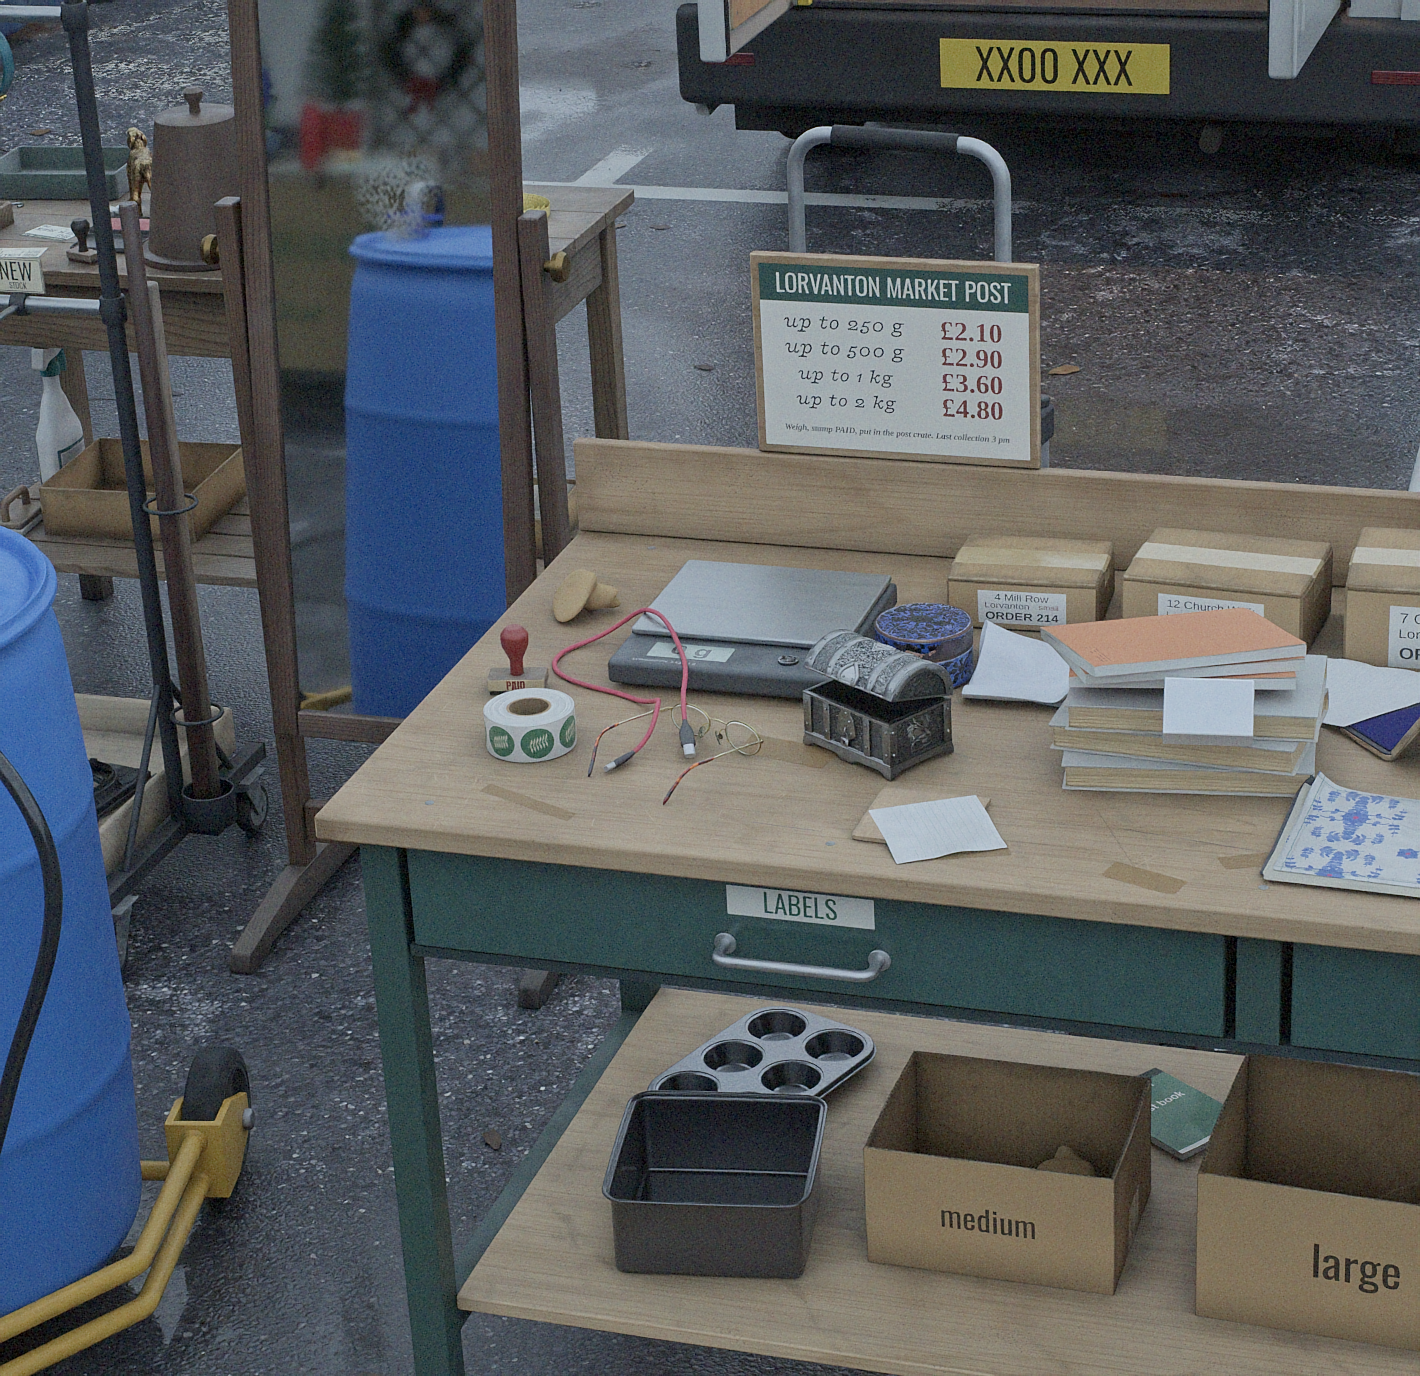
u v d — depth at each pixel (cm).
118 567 533.0
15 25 982.3
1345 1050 295.4
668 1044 387.2
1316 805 306.5
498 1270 346.6
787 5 735.6
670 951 313.2
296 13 427.1
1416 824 302.1
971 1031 386.6
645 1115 359.6
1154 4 729.3
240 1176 411.7
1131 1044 382.1
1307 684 312.5
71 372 571.2
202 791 471.9
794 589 350.4
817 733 323.5
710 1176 360.9
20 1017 327.8
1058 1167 347.7
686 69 764.5
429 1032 330.3
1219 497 354.3
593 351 538.8
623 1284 343.2
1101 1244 334.9
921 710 317.2
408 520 444.7
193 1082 402.4
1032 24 735.3
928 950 304.4
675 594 350.8
